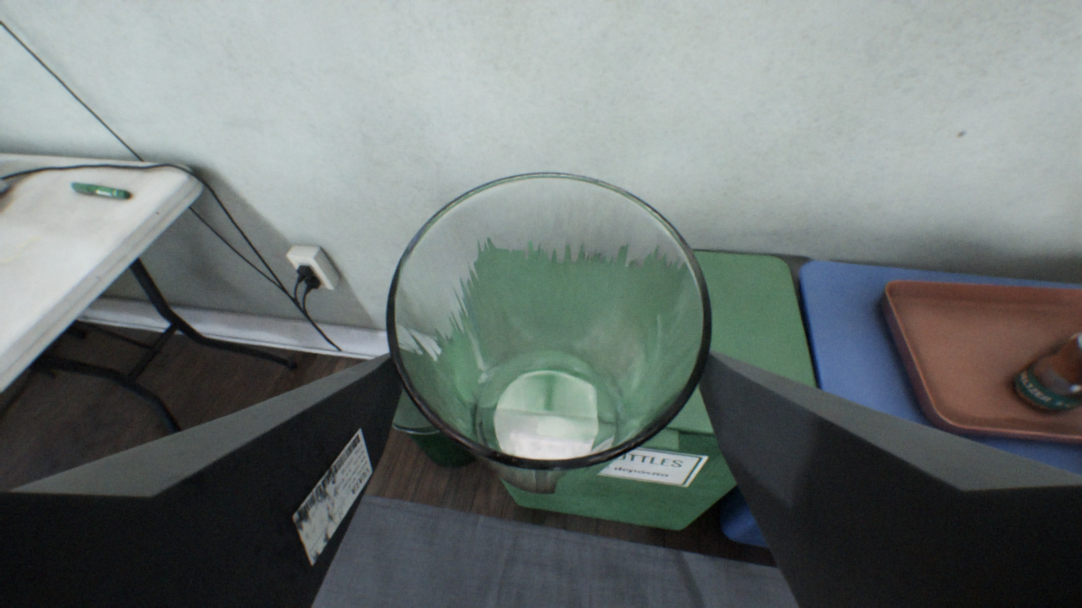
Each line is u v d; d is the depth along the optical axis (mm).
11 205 872
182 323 1099
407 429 1021
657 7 565
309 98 763
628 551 380
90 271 748
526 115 715
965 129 612
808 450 66
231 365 1510
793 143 671
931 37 538
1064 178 639
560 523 1142
